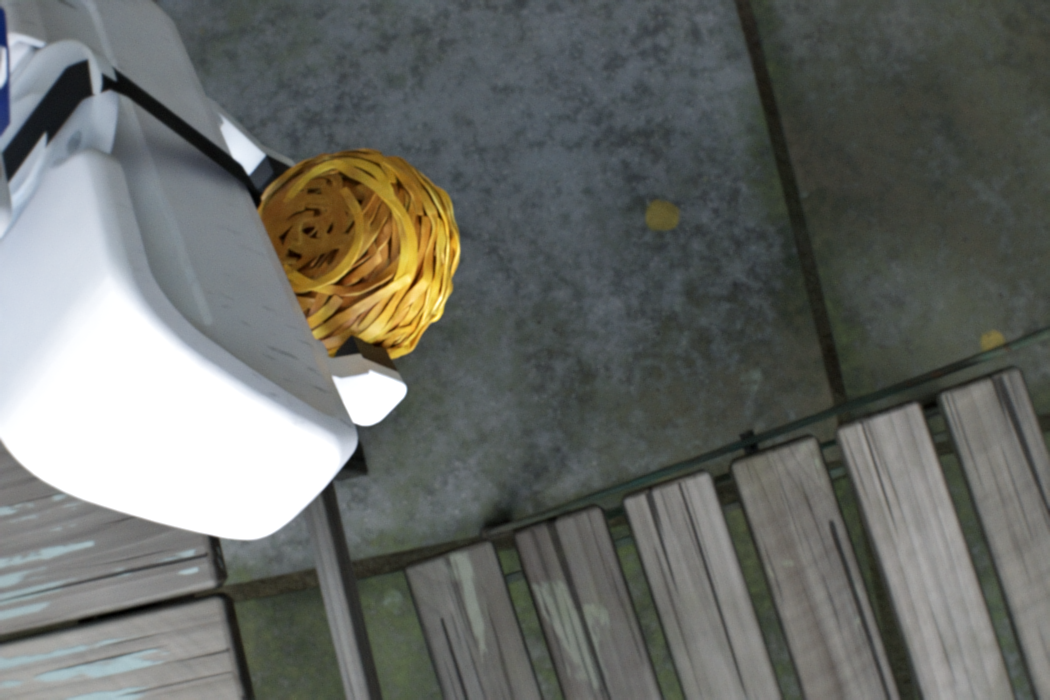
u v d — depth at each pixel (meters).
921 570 0.738
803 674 0.732
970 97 1.241
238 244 0.348
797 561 0.740
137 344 0.278
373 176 0.399
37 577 0.504
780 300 1.221
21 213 0.329
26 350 0.293
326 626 1.192
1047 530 0.739
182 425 0.290
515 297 1.227
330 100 1.256
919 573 0.737
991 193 1.229
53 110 0.328
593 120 1.247
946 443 1.202
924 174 1.233
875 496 0.744
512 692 0.735
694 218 1.233
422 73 1.257
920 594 0.736
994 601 1.180
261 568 1.200
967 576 0.736
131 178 0.337
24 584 0.504
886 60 1.248
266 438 0.301
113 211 0.291
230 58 1.264
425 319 0.397
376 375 0.377
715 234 1.230
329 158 0.411
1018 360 1.208
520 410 1.213
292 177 0.420
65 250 0.294
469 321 1.225
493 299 1.227
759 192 1.234
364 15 1.266
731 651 0.735
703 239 1.230
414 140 1.249
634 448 1.206
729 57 1.252
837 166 1.235
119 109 0.361
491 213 1.238
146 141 0.353
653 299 1.224
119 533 0.505
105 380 0.282
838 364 1.214
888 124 1.240
